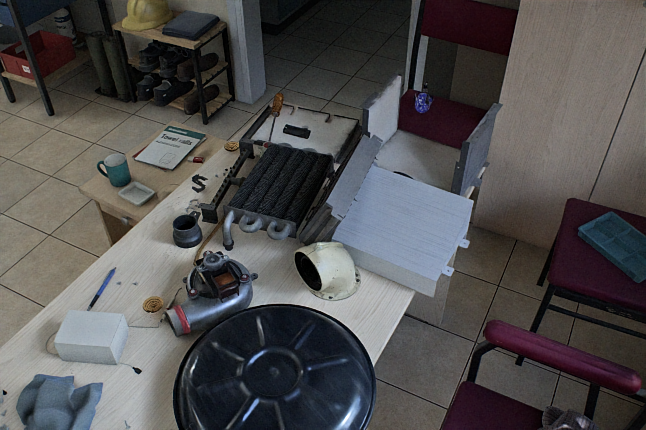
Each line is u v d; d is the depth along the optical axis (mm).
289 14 3969
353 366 1142
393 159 1721
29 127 3205
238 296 1302
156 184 2185
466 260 2468
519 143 2234
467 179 1597
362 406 1097
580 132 2093
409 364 2108
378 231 1407
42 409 1125
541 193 2323
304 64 3667
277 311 1240
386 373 2083
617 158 2087
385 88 1661
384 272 1401
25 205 2743
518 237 2540
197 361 1153
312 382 1114
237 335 1194
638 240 1888
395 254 1374
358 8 4246
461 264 2452
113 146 3070
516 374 2073
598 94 1980
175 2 3156
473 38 2331
